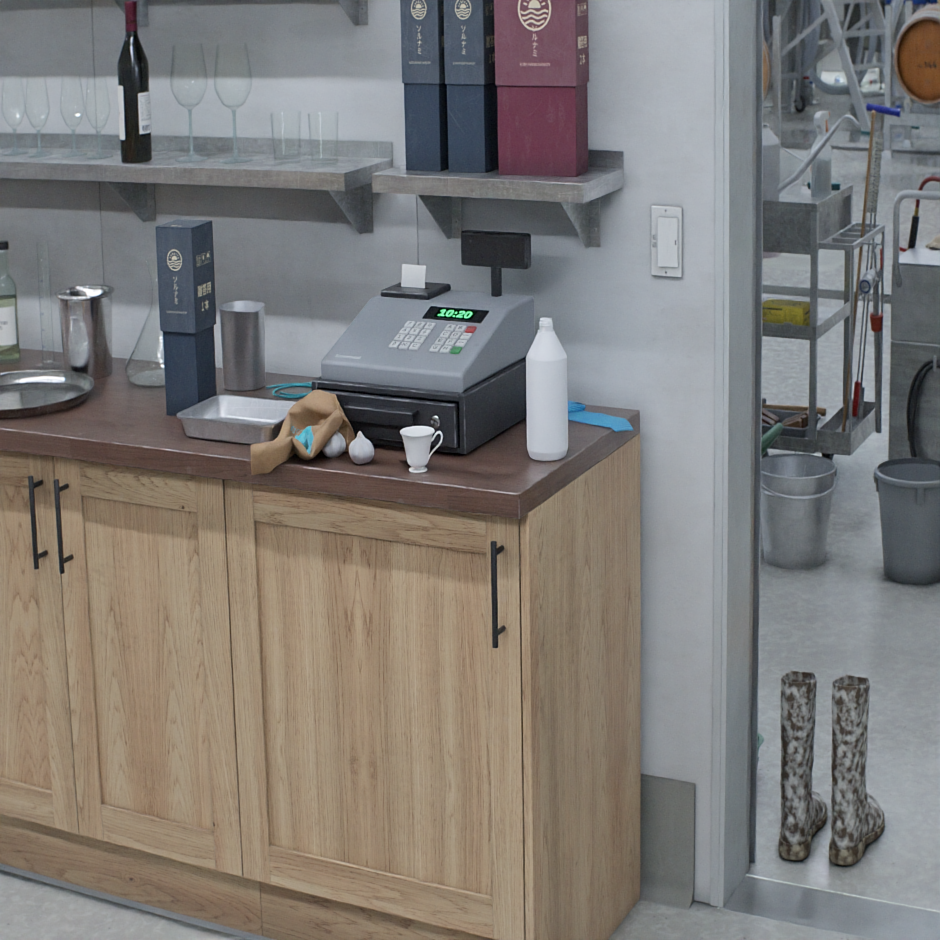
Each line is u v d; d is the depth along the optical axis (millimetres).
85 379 4582
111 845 4484
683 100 4113
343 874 4104
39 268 4993
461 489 3753
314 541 3991
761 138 4287
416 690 3944
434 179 4164
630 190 4207
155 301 4840
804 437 7372
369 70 4445
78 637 4324
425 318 4137
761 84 4263
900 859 4598
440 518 3835
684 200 4154
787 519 6522
